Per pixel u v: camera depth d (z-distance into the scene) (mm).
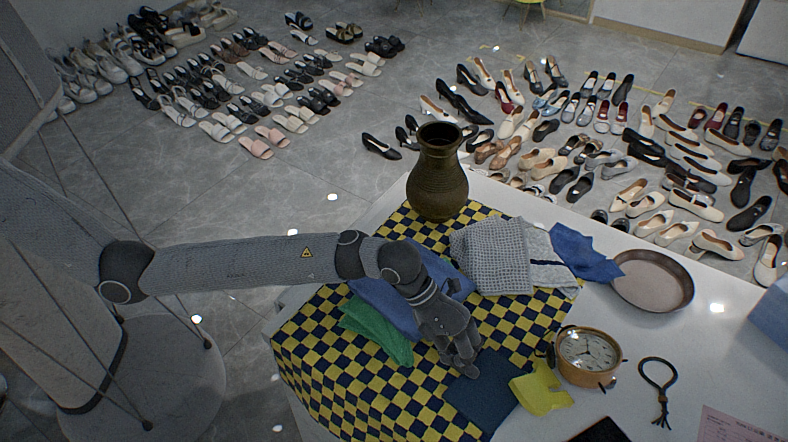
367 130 3141
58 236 917
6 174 892
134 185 2863
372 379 1063
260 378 2065
